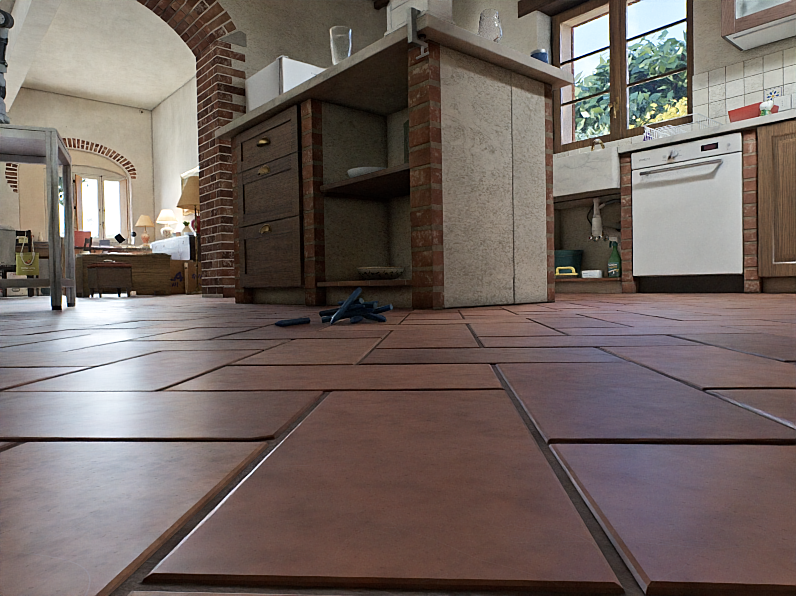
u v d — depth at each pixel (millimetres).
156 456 281
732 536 182
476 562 169
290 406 392
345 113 2413
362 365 587
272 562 172
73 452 291
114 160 11527
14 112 10412
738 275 3025
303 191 2361
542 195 2168
